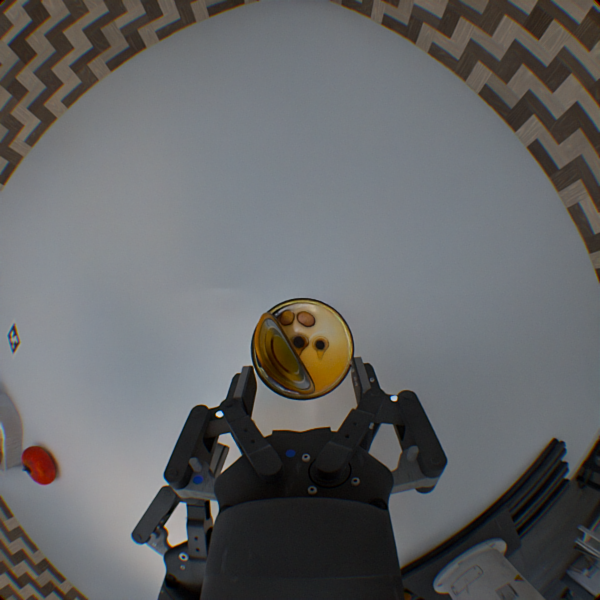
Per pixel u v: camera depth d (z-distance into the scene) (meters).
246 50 0.321
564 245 0.278
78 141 0.312
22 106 0.214
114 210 0.293
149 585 0.229
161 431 0.265
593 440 0.241
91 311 0.280
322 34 0.324
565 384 0.257
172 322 0.277
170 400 0.268
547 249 0.278
